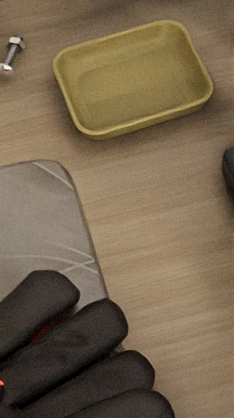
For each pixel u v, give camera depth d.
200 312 0.630
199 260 0.646
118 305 0.633
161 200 0.667
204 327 0.625
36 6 0.744
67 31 0.733
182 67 0.709
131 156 0.683
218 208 0.663
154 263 0.646
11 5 0.745
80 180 0.675
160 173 0.676
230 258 0.646
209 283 0.639
